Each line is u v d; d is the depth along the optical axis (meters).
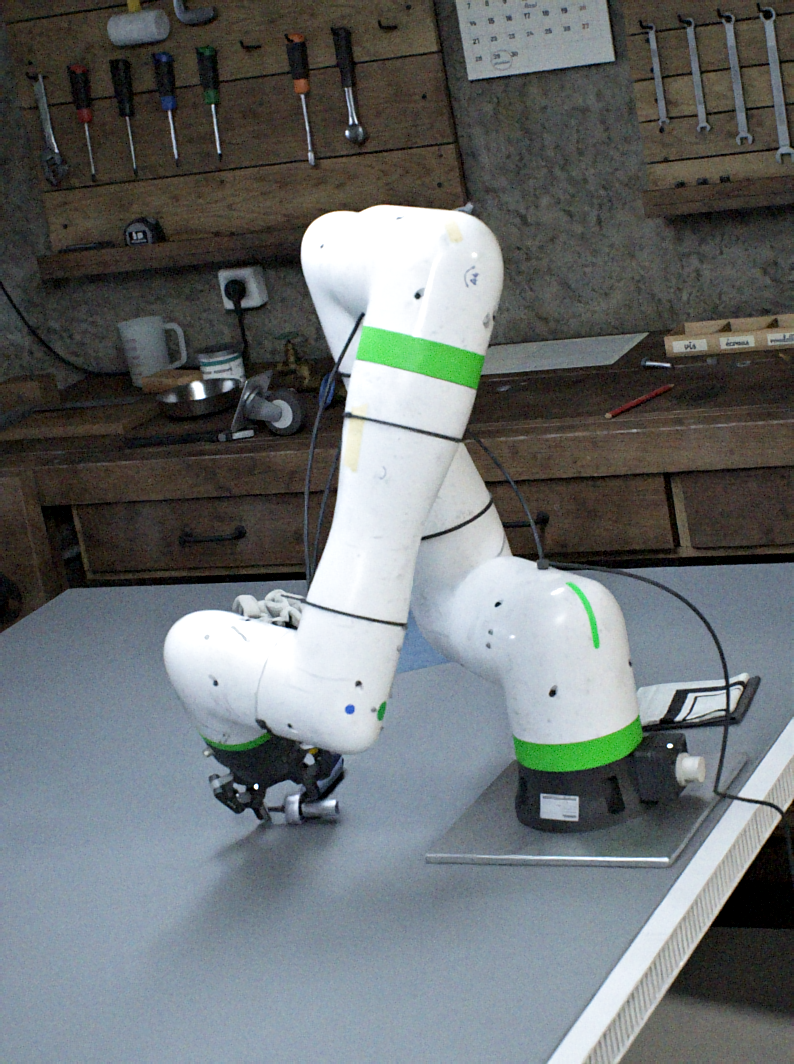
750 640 3.064
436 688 3.099
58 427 4.352
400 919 2.468
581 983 2.268
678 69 4.132
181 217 4.605
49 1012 2.406
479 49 4.295
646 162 4.207
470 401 2.436
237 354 4.478
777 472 3.651
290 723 2.438
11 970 2.515
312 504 3.991
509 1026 2.213
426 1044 2.208
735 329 4.156
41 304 4.853
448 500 2.649
